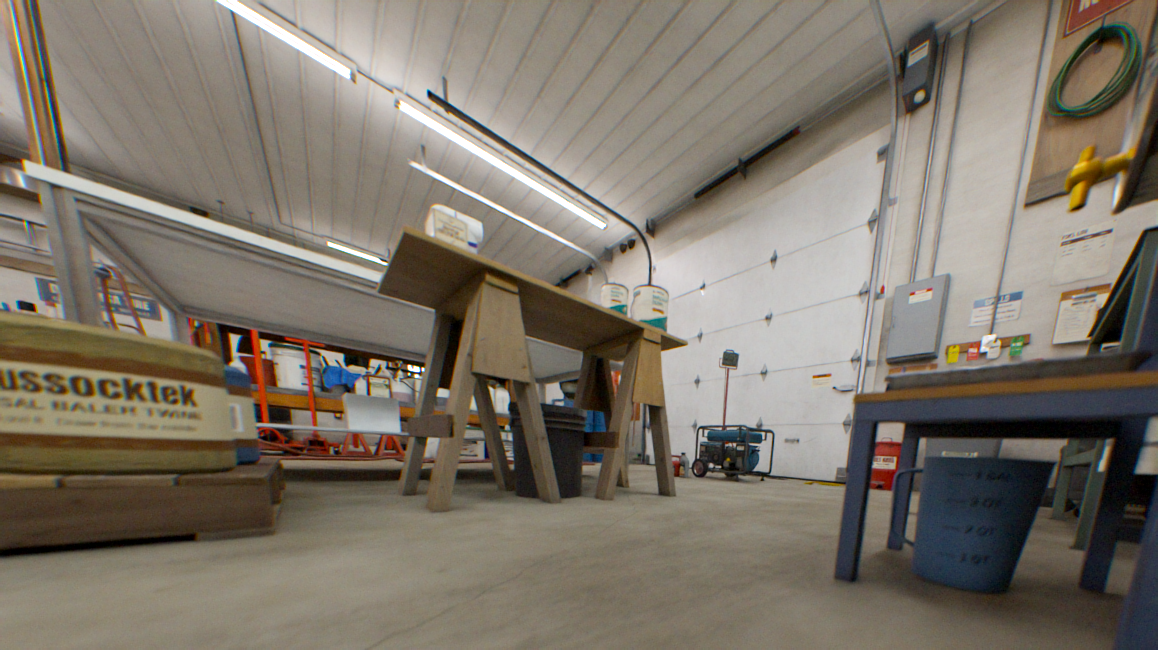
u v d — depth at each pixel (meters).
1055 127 2.335
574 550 0.704
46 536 0.521
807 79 3.069
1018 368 0.460
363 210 5.210
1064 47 2.283
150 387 0.585
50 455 0.530
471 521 0.907
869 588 0.585
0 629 0.337
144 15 2.874
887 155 2.991
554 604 0.458
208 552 0.574
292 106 3.607
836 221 3.294
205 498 0.621
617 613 0.443
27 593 0.408
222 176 4.673
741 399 4.190
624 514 1.131
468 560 0.608
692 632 0.407
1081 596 0.606
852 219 3.196
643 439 5.523
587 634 0.389
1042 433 0.670
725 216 4.222
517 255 6.173
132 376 0.569
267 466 0.852
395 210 5.167
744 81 3.116
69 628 0.345
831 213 3.320
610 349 1.591
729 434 3.013
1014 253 2.520
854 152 3.190
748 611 0.471
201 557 0.551
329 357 6.526
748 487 2.429
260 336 3.115
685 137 3.701
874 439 0.579
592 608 0.453
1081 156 0.510
